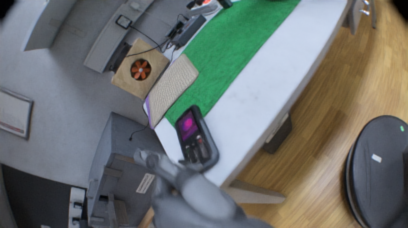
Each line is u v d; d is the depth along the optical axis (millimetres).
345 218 526
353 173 399
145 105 497
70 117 575
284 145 876
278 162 881
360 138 390
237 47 253
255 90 209
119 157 457
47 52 298
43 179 613
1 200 309
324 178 666
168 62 466
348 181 456
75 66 446
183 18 564
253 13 247
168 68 437
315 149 734
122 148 487
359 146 391
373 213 293
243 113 215
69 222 859
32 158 506
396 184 227
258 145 203
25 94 317
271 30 203
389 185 257
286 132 825
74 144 669
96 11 329
